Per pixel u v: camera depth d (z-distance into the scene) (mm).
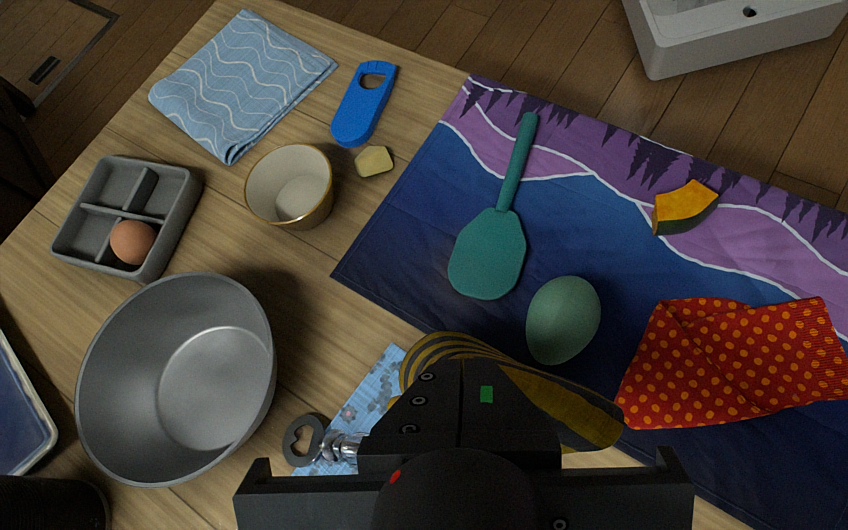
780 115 1487
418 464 178
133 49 2075
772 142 1463
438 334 451
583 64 1668
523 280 539
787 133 1465
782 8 1453
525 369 306
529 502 170
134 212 644
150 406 555
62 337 617
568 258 539
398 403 241
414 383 256
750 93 1528
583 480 186
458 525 149
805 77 1515
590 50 1683
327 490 189
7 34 2253
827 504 426
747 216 521
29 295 647
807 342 468
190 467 500
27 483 475
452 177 597
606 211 549
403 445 200
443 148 613
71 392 589
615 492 184
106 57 2087
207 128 669
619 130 578
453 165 602
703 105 1542
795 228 508
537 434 202
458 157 605
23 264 666
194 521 514
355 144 633
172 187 660
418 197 596
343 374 539
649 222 536
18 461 562
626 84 1614
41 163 1692
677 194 508
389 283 565
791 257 499
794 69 1530
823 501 427
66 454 563
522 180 579
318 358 550
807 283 489
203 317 571
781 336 471
